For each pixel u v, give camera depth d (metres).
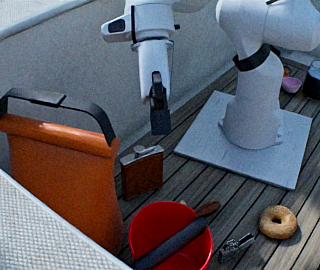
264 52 0.885
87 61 0.813
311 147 1.030
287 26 0.783
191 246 0.743
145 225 0.708
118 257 0.764
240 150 1.002
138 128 1.089
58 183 0.592
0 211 0.307
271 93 0.915
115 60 0.887
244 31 0.838
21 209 0.310
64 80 0.781
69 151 0.587
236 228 0.822
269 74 0.879
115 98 0.947
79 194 0.596
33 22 0.644
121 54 0.895
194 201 0.883
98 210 0.627
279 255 0.763
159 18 0.654
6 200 0.317
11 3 0.695
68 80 0.791
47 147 0.596
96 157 0.582
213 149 1.005
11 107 0.695
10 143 0.626
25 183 0.608
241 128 0.991
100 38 0.815
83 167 0.586
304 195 0.893
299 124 1.091
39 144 0.600
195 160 0.989
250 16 0.812
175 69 1.119
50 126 0.592
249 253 0.770
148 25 0.650
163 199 0.888
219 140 1.033
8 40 0.628
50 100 0.548
